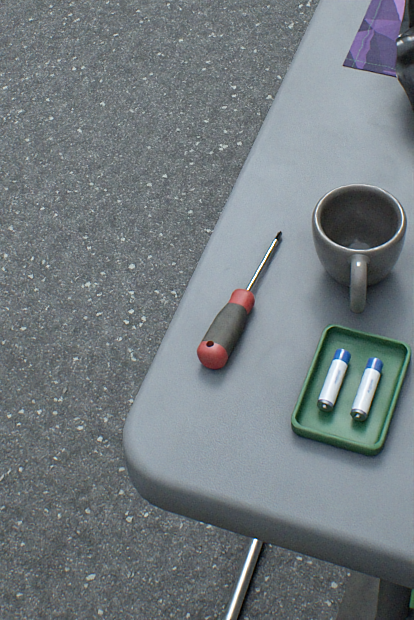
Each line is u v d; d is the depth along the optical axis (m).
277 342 0.896
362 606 1.534
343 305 0.913
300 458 0.836
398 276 0.927
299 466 0.832
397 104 1.040
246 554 1.571
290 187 0.989
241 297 0.905
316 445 0.841
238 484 0.826
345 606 1.538
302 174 0.997
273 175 0.998
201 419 0.860
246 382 0.876
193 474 0.833
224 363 0.877
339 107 1.042
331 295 0.920
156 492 0.844
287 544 0.829
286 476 0.828
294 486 0.823
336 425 0.847
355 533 0.799
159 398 0.872
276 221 0.968
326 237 0.883
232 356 0.891
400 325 0.899
